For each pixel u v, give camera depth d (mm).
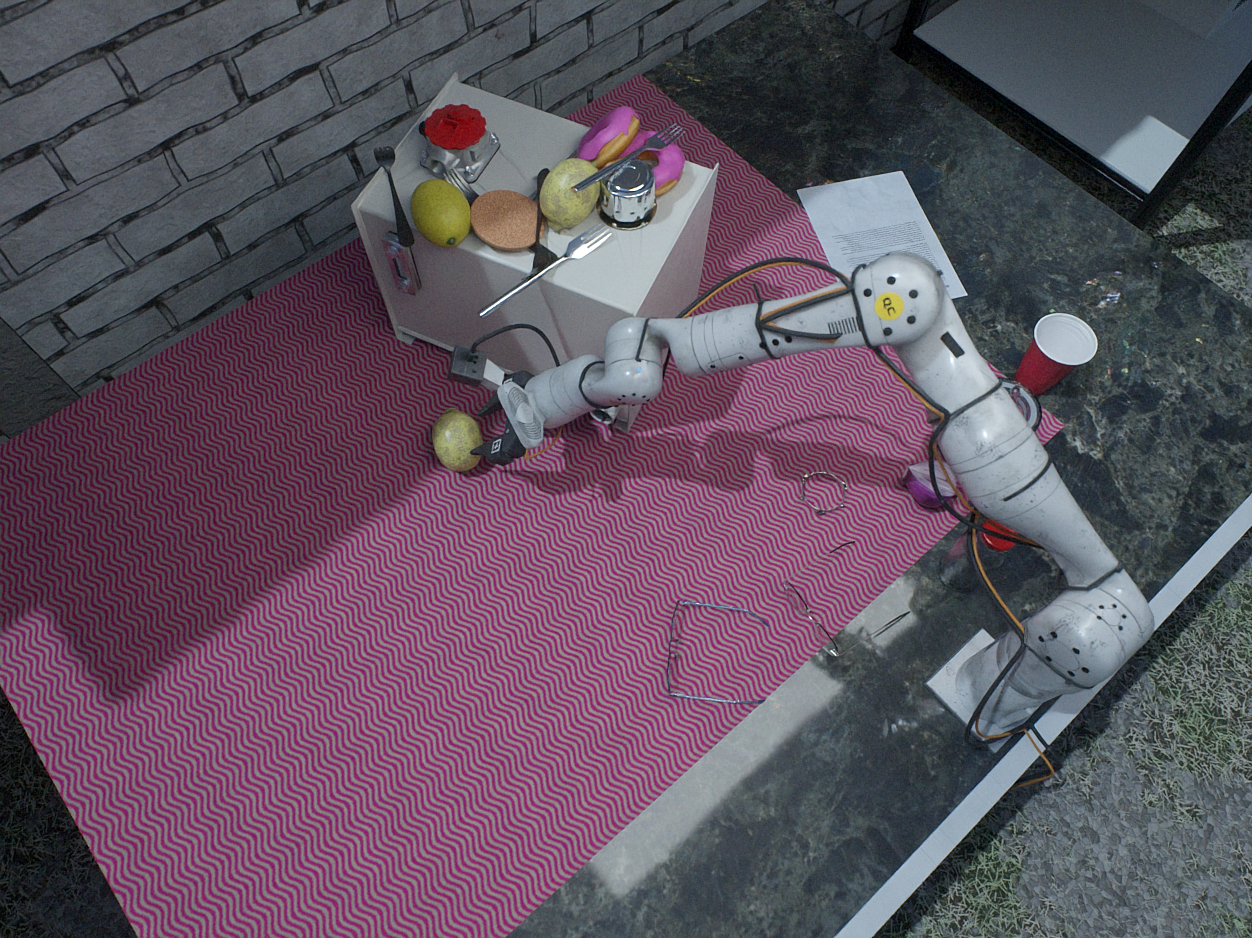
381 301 1515
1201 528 1359
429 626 1264
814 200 1638
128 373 1441
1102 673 937
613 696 1226
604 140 1168
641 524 1341
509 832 1145
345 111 1637
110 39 1273
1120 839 1875
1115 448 1418
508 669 1239
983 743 1134
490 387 1161
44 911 1773
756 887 1124
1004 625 1284
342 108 1628
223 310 1774
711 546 1328
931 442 958
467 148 1205
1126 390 1467
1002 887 1829
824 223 1612
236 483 1358
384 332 1487
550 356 1329
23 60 1216
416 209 1144
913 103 1757
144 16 1283
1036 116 2510
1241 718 1993
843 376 1467
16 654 1235
